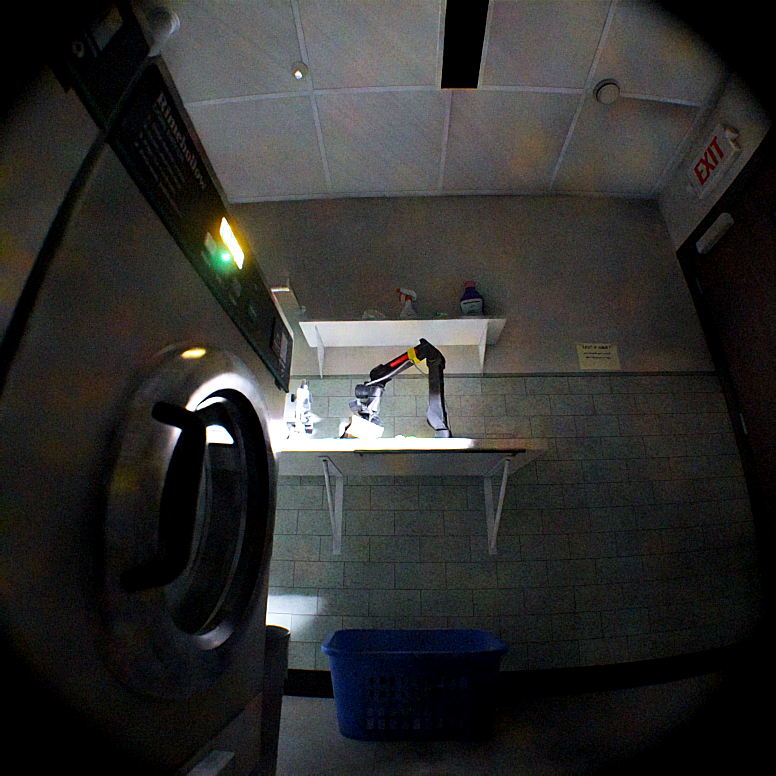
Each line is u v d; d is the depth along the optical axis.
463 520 1.679
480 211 2.322
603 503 1.676
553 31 1.502
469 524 1.672
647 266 2.137
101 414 0.359
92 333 0.347
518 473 1.743
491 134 1.992
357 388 1.702
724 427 1.772
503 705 1.347
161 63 0.423
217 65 1.649
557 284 2.110
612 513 1.658
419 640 1.458
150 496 0.366
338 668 1.153
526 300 2.079
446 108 1.865
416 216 2.325
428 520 1.685
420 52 1.621
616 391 1.866
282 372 0.924
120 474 0.348
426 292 2.122
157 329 0.453
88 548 0.342
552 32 1.507
